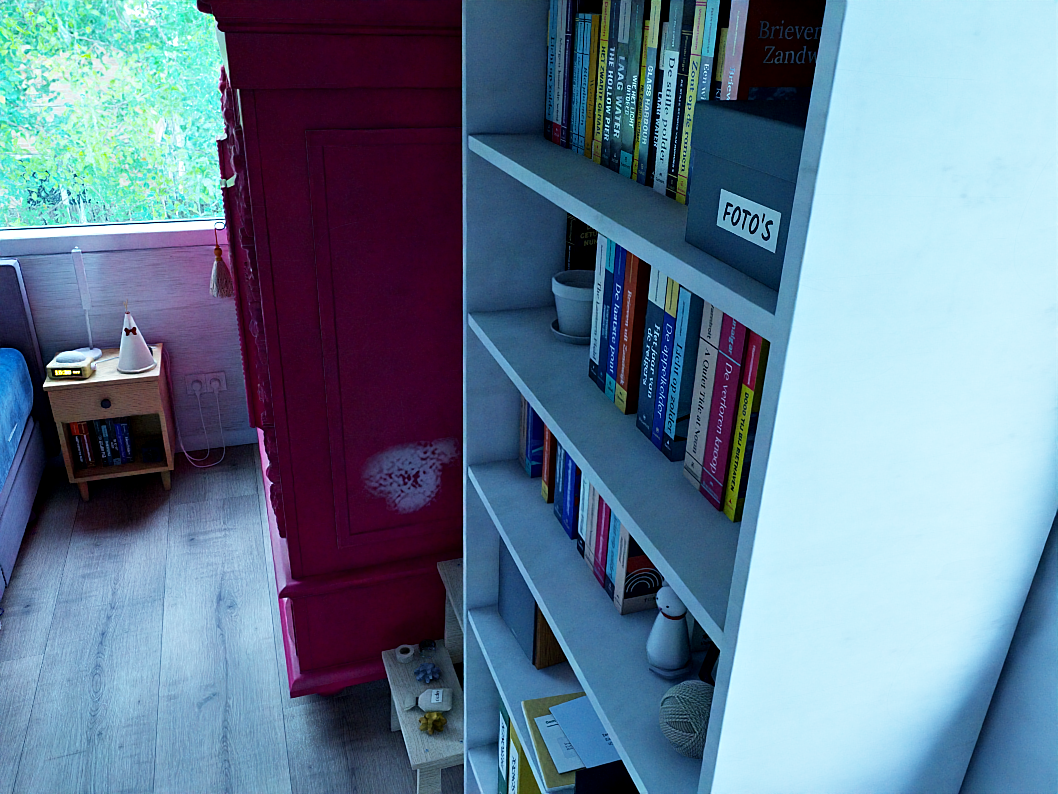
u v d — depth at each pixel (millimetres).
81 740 2250
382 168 1823
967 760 887
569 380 1168
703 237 734
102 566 2911
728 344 829
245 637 2620
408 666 2182
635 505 890
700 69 840
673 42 883
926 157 553
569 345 1282
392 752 2246
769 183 637
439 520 2244
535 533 1335
